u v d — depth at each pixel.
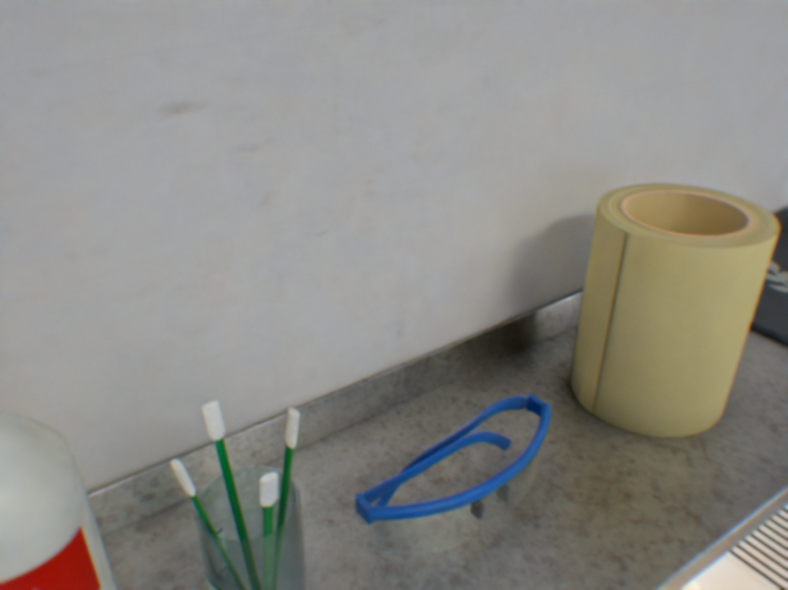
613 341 0.475
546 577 0.391
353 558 0.404
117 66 0.319
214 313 0.405
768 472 0.461
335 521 0.428
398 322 0.496
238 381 0.436
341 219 0.429
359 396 0.497
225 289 0.402
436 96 0.431
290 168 0.393
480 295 0.536
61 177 0.325
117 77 0.321
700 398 0.475
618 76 0.520
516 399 0.465
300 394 0.471
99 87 0.318
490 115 0.463
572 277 0.595
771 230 0.437
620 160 0.565
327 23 0.369
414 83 0.417
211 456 0.442
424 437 0.494
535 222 0.536
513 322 0.564
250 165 0.378
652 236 0.431
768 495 0.443
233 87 0.354
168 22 0.324
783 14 0.610
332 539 0.416
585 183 0.551
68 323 0.357
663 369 0.463
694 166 0.631
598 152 0.544
